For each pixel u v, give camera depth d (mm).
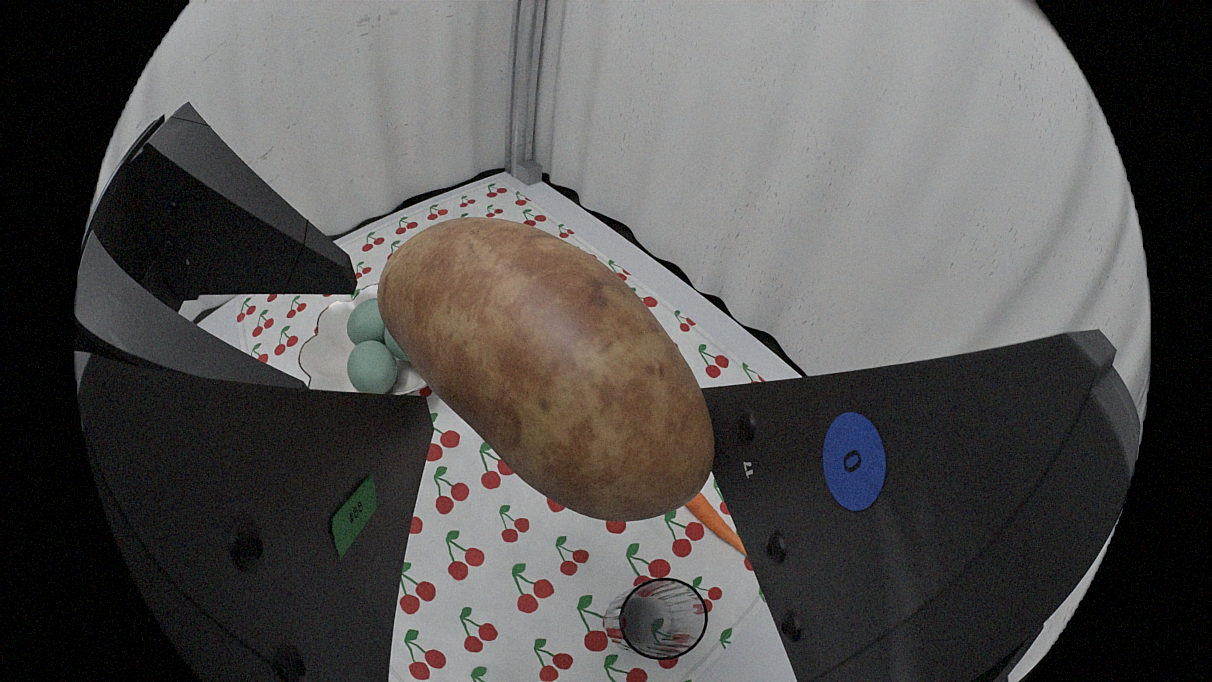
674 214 594
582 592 330
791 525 57
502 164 781
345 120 477
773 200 467
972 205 283
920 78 256
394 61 476
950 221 310
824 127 363
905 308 400
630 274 621
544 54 605
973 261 305
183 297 84
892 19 239
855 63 297
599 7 483
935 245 336
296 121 416
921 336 394
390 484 64
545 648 288
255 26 241
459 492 374
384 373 380
